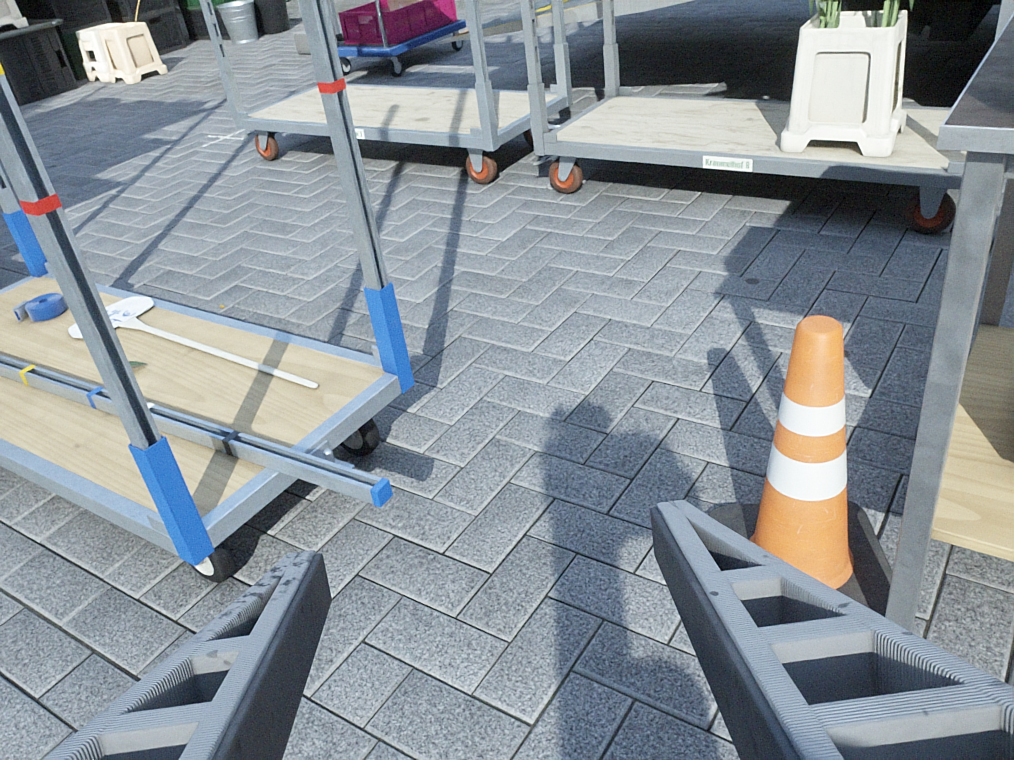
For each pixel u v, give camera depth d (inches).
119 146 167.53
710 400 71.21
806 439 47.03
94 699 52.72
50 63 218.19
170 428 61.71
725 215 102.92
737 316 82.31
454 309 91.13
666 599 53.74
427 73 188.29
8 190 87.49
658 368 76.22
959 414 51.94
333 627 55.17
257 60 226.88
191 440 60.96
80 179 151.10
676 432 68.02
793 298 83.86
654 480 63.45
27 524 68.39
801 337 44.78
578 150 107.55
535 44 103.95
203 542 52.57
